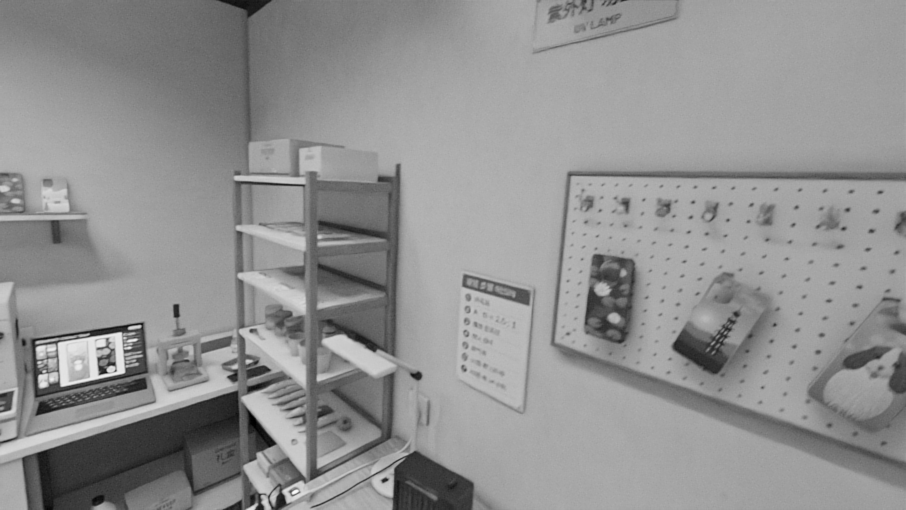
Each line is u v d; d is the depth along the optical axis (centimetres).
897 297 48.6
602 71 73.9
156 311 185.3
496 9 89.8
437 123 106.0
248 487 157.9
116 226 170.3
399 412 127.8
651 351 69.5
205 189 192.7
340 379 113.7
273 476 143.5
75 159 158.2
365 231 132.2
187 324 195.4
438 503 80.9
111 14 159.7
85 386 143.9
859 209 50.3
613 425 77.3
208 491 172.1
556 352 85.2
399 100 116.5
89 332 147.1
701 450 66.7
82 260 164.0
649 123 68.8
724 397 62.2
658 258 67.6
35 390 135.7
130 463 186.4
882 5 49.0
